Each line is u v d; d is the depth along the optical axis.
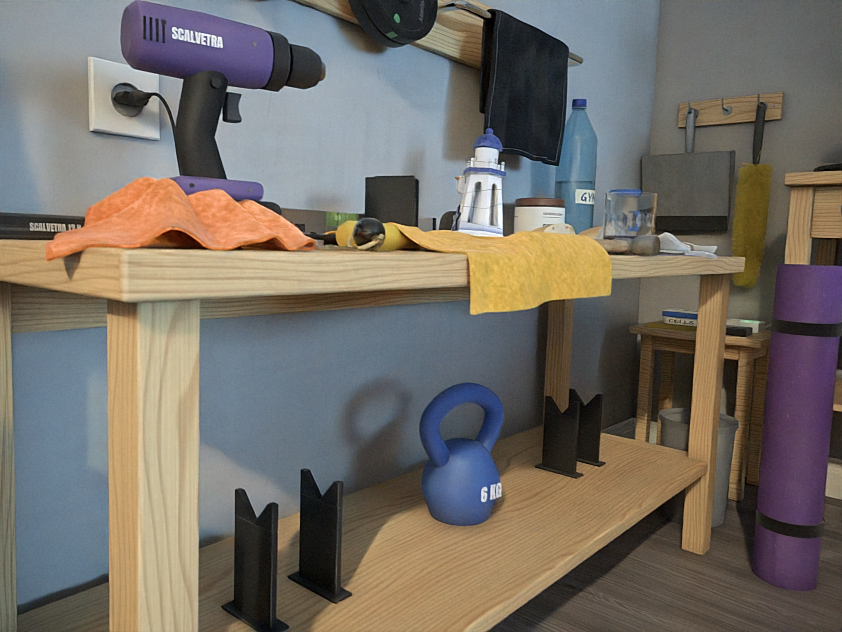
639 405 1.874
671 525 1.563
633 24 1.897
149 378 0.445
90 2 0.798
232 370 0.990
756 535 1.339
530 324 1.620
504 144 1.280
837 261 1.719
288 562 0.904
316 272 0.519
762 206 1.812
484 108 1.281
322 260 0.523
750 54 1.868
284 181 1.031
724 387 1.957
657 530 1.533
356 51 1.120
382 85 1.172
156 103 0.859
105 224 0.487
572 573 1.318
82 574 0.850
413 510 1.090
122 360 0.452
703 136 1.958
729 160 1.851
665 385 1.986
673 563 1.376
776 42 1.826
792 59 1.804
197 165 0.652
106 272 0.417
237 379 0.998
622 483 1.249
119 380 0.456
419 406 1.327
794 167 1.813
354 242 0.681
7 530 0.710
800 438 1.260
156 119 0.860
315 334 1.106
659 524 1.566
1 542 0.707
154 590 0.462
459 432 1.438
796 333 1.250
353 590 0.838
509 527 1.038
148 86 0.849
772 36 1.831
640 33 1.937
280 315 1.048
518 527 1.039
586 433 1.360
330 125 1.091
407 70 1.217
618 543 1.458
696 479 1.346
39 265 0.482
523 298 0.728
